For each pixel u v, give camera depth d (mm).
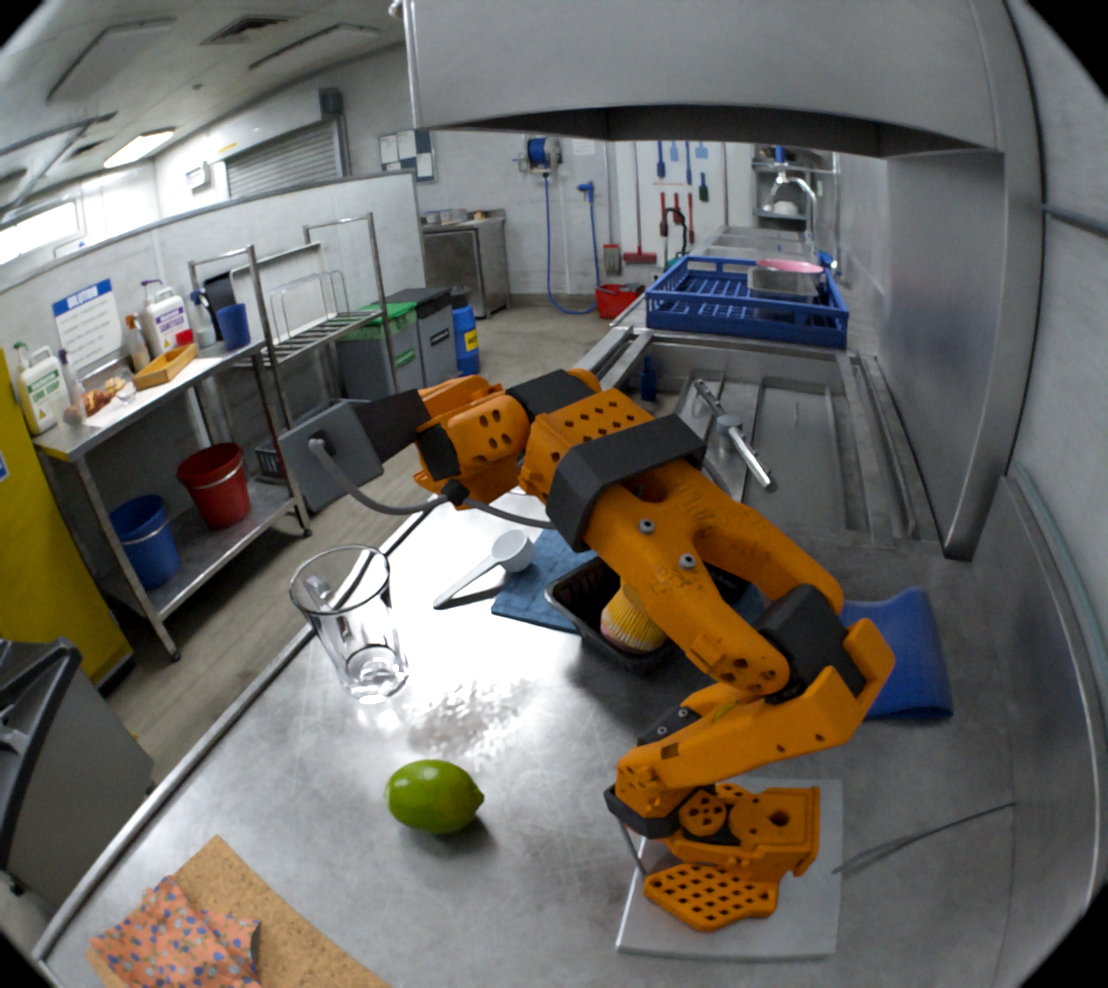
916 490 681
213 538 2016
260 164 5698
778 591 208
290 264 2395
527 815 375
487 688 486
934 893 246
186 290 2103
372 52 4529
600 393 237
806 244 2830
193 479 1910
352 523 2405
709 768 206
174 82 3387
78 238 5556
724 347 1278
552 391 238
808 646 176
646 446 212
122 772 1002
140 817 341
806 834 254
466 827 368
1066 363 342
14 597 1155
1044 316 383
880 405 870
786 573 202
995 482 503
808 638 177
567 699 469
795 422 1060
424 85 520
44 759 733
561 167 4666
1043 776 248
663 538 198
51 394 1459
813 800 273
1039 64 214
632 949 265
